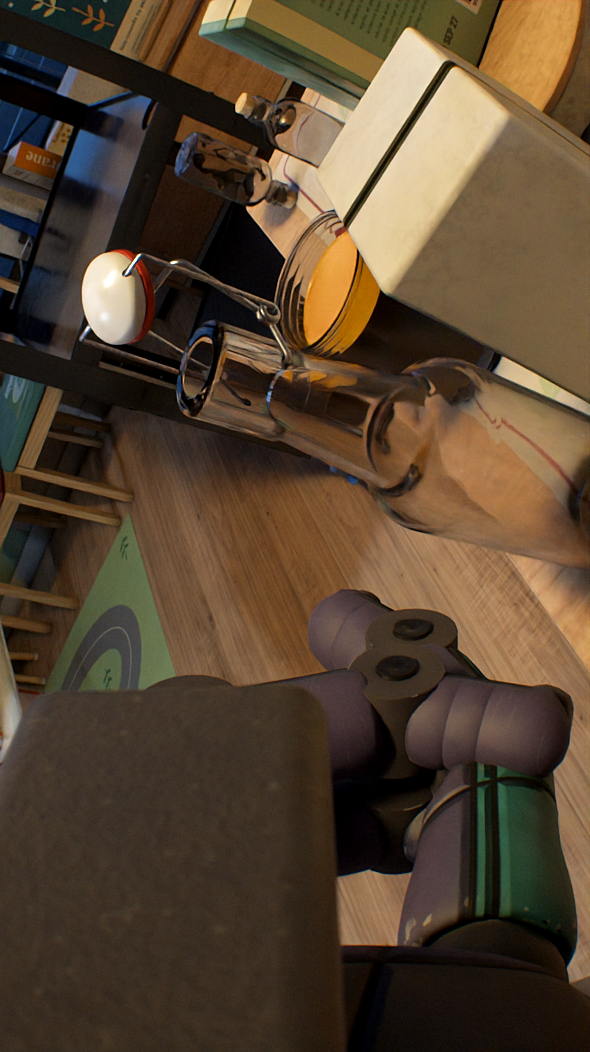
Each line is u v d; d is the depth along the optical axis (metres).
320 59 0.412
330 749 0.083
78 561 3.203
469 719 0.080
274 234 0.718
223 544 2.276
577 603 0.365
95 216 1.647
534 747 0.077
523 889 0.061
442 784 0.080
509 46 0.428
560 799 1.162
